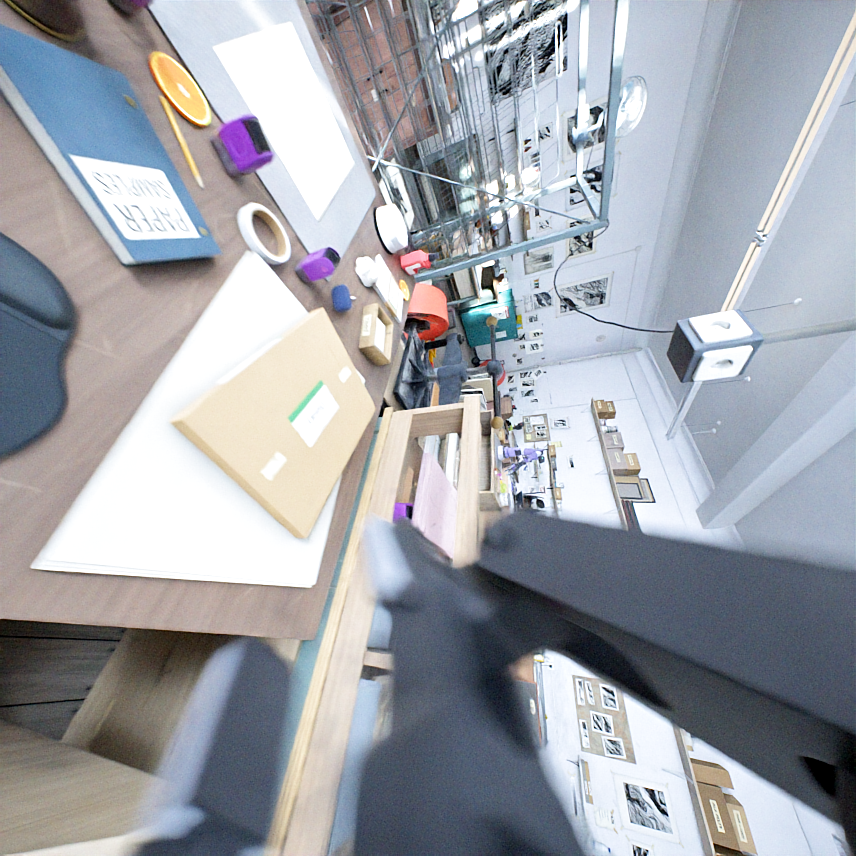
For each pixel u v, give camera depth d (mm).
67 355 309
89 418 319
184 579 384
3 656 755
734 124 3437
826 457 2791
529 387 7428
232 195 511
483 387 3800
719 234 3906
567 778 3614
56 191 314
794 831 2941
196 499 401
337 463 644
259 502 481
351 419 710
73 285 318
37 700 796
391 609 50
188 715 662
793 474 3152
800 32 2581
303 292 651
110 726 708
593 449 5929
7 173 285
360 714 584
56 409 294
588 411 6463
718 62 3525
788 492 3275
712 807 3000
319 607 595
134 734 678
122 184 348
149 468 356
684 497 4920
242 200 529
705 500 4418
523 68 3817
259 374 484
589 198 1295
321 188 743
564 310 6411
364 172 975
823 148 2503
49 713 812
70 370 309
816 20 2443
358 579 689
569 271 5756
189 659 741
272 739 68
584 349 7159
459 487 736
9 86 282
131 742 670
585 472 5714
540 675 3823
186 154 441
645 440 5685
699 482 4928
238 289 494
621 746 3607
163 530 363
